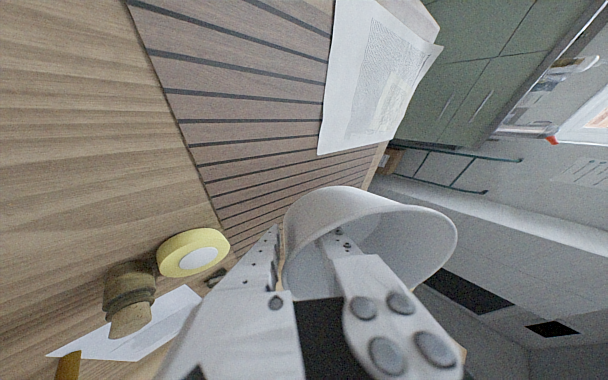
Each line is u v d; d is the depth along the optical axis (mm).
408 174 1724
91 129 101
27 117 86
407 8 208
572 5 581
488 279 1258
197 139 140
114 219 135
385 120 333
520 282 1128
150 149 125
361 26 179
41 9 73
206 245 182
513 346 1683
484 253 1202
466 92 844
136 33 92
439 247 110
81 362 195
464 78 828
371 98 264
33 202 103
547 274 1016
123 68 96
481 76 788
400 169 1759
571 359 1342
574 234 990
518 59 700
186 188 159
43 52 79
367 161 399
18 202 99
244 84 139
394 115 345
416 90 978
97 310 171
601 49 820
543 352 1532
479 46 755
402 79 291
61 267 131
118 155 116
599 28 795
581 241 934
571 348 1391
